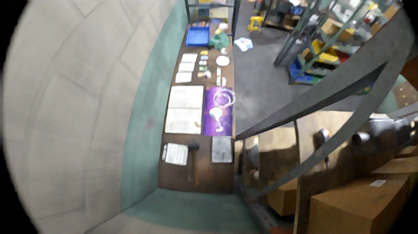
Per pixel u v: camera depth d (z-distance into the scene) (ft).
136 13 1.461
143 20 1.704
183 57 3.849
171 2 2.643
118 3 1.042
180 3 3.332
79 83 0.802
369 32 2.573
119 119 1.467
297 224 0.736
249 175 3.069
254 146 3.270
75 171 0.699
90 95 0.961
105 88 1.179
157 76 2.623
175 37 3.450
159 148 2.840
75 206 0.571
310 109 0.861
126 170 1.538
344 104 6.472
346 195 0.598
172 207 1.757
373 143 0.655
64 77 0.627
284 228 1.090
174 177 2.629
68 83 0.678
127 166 1.576
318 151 0.581
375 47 0.226
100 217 0.824
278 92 6.662
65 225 0.368
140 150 1.992
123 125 1.555
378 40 0.203
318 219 0.631
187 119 3.094
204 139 2.962
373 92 0.264
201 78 3.557
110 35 1.095
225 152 2.853
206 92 3.395
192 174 2.667
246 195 2.105
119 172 1.369
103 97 1.156
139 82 1.938
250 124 6.016
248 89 6.688
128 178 1.554
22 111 0.257
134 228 0.964
